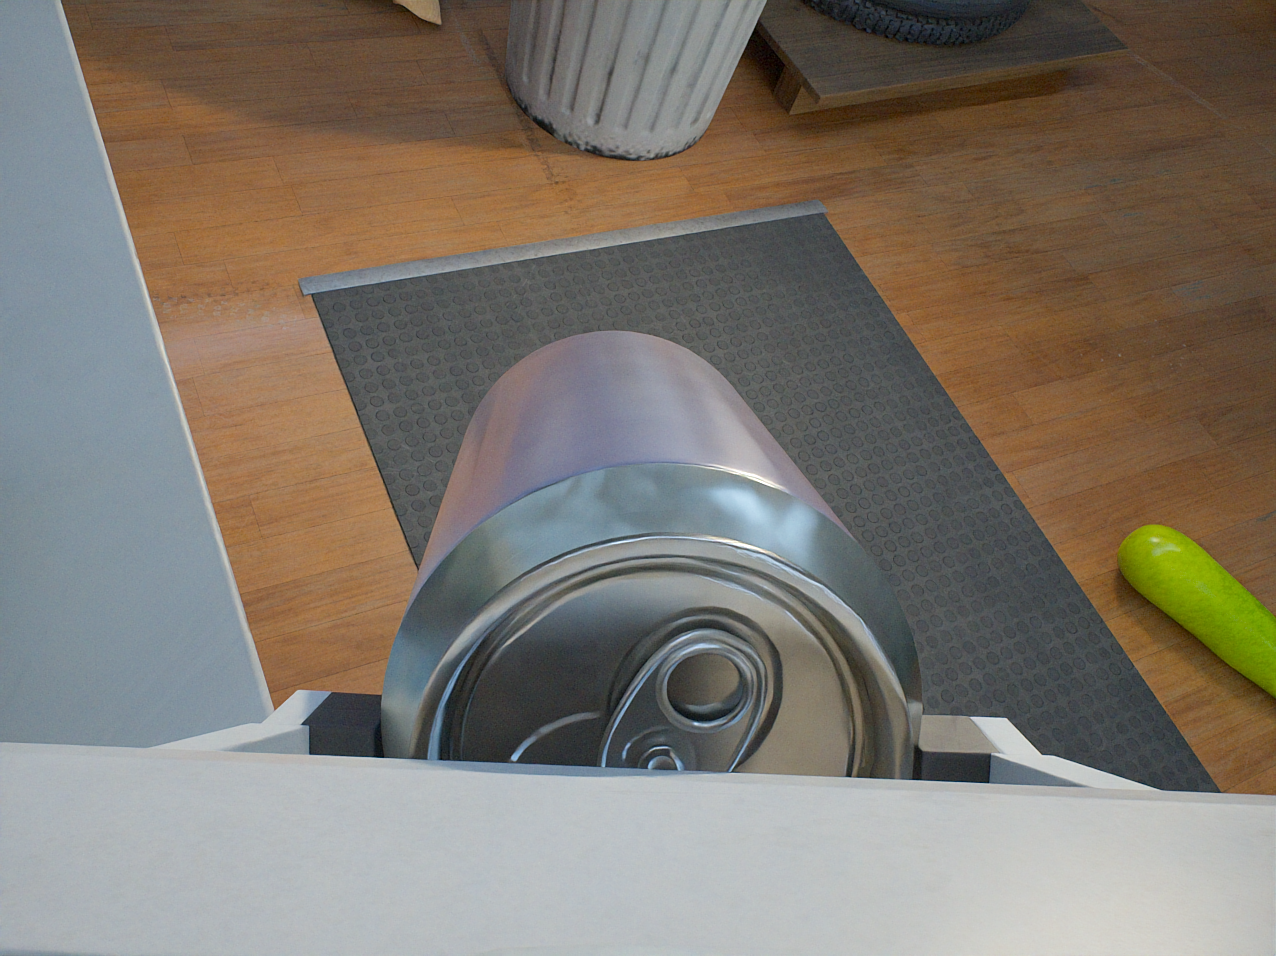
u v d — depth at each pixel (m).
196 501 0.352
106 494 0.347
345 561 1.331
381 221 1.650
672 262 1.740
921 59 2.047
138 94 1.679
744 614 0.124
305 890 0.078
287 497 1.361
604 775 0.100
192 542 0.344
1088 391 1.803
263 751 0.132
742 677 0.124
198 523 0.348
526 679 0.125
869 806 0.095
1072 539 1.618
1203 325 1.968
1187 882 0.083
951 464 1.640
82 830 0.087
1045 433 1.726
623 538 0.116
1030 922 0.076
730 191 1.872
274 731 0.135
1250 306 2.031
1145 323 1.933
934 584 1.511
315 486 1.378
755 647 0.125
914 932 0.075
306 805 0.092
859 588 0.127
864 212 1.923
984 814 0.094
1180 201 2.167
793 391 1.648
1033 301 1.896
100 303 0.385
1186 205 2.164
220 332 1.473
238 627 0.333
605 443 0.137
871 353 1.730
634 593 0.122
